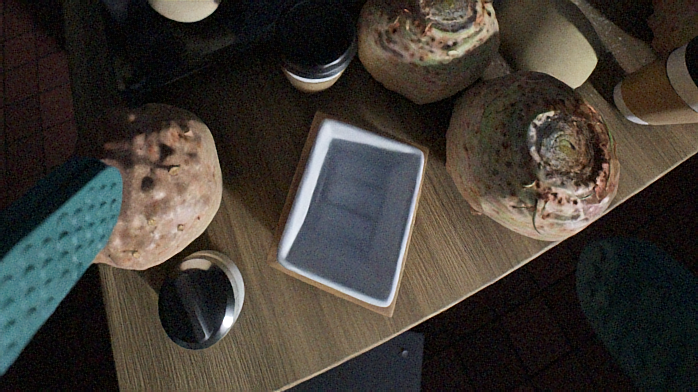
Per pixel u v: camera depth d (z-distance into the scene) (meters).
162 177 0.225
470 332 0.873
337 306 0.258
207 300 0.237
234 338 0.252
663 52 0.306
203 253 0.267
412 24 0.266
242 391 0.235
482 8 0.268
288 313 0.258
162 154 0.233
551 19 0.309
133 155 0.229
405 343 0.865
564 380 0.802
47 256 0.055
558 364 0.819
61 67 1.345
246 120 0.335
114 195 0.075
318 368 0.240
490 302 0.901
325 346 0.246
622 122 0.305
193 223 0.230
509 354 0.841
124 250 0.213
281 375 0.239
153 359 0.248
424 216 0.285
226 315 0.232
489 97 0.249
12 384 0.871
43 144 1.203
